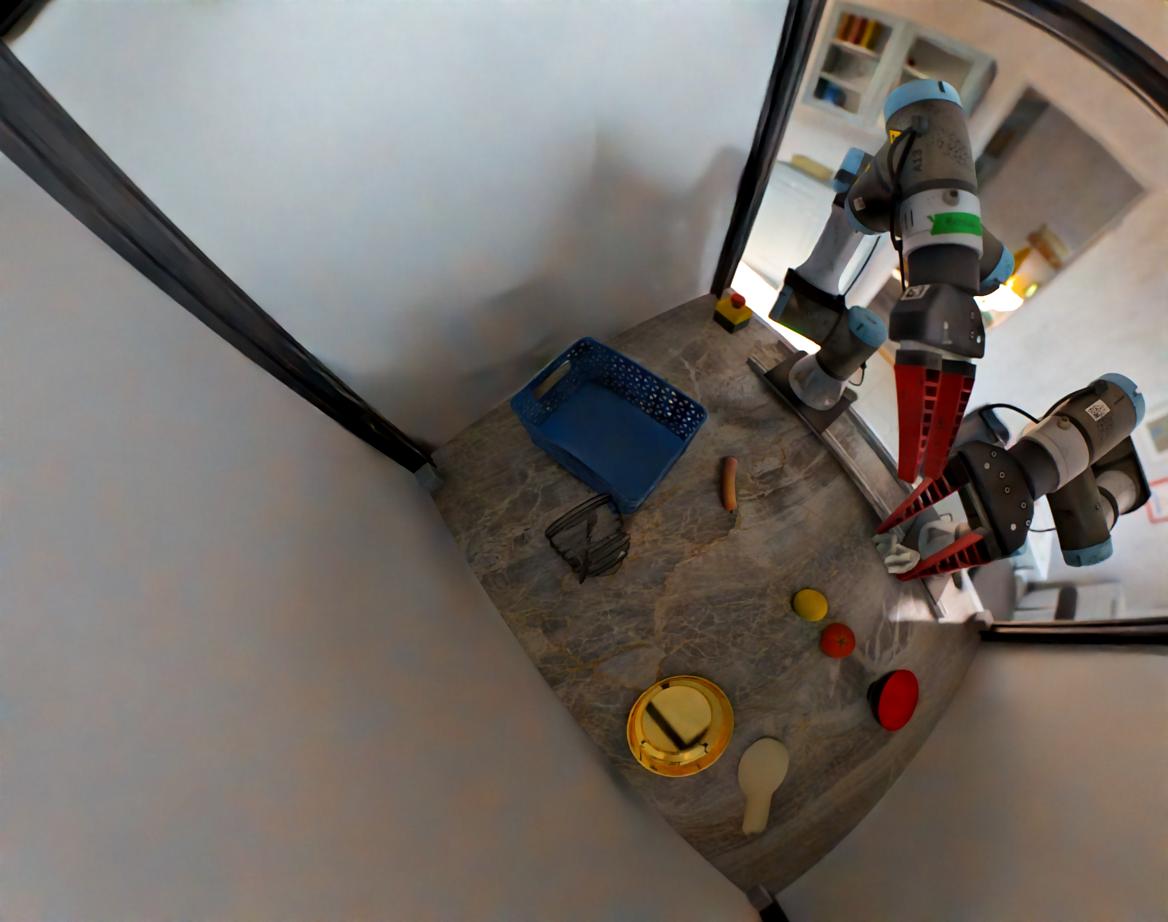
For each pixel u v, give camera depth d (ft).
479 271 1.022
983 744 0.870
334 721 0.374
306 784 0.248
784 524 1.660
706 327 2.013
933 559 0.658
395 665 0.631
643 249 1.402
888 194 0.361
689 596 1.581
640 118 0.660
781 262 5.360
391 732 0.478
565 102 0.515
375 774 0.372
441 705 0.686
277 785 0.207
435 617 0.965
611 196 0.997
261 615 0.349
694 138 0.816
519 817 0.589
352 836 0.248
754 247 5.590
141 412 0.178
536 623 1.561
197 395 0.326
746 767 1.335
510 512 1.700
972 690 1.215
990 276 0.343
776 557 1.618
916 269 0.373
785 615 1.542
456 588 1.283
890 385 5.325
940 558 0.630
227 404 0.424
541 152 0.675
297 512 0.577
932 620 1.481
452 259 0.899
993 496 0.485
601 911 0.468
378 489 1.111
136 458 0.167
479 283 1.074
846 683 1.431
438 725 0.620
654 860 0.863
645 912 0.553
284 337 0.637
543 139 0.627
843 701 1.407
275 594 0.404
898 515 0.707
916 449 0.537
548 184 0.817
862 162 0.528
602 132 0.679
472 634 1.136
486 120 0.478
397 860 0.273
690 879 0.902
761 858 1.182
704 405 1.844
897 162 0.253
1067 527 0.391
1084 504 0.322
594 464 1.735
